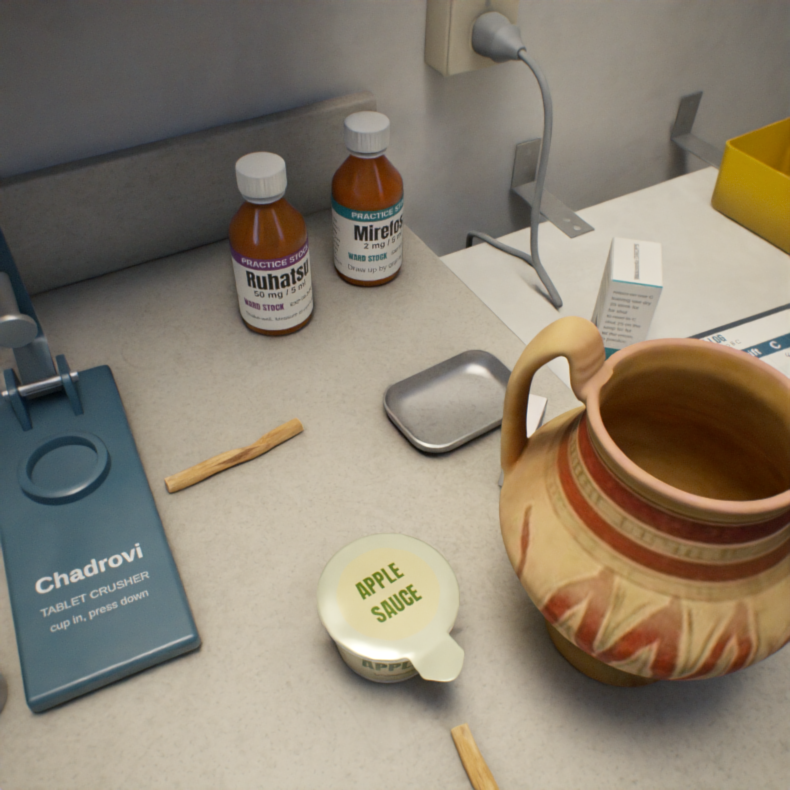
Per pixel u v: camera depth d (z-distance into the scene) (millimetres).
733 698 428
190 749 406
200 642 446
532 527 363
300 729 413
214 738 410
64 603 444
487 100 790
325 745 408
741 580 324
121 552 468
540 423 527
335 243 656
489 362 595
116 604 444
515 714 420
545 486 366
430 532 500
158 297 658
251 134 661
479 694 427
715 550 316
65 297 657
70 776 396
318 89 688
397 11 678
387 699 425
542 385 592
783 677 436
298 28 644
